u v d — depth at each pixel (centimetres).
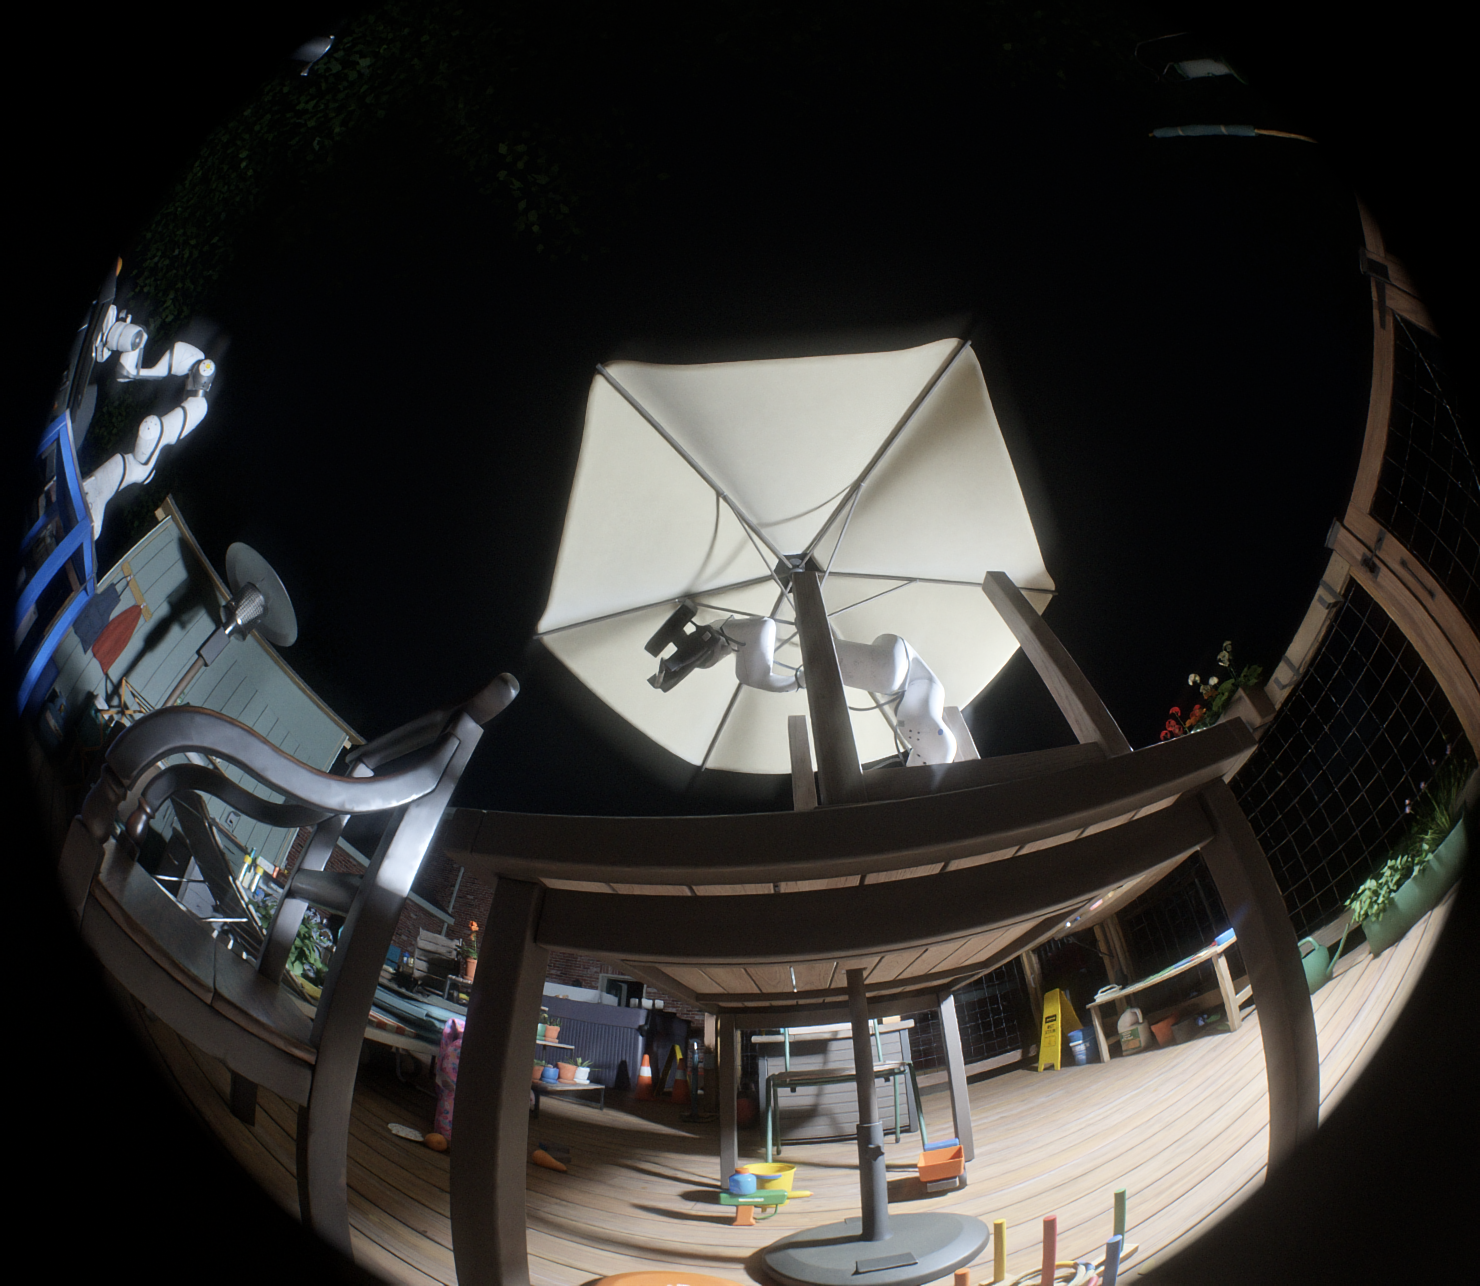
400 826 47.0
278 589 173.9
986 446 133.9
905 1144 98.3
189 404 44.1
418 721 72.4
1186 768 30.7
